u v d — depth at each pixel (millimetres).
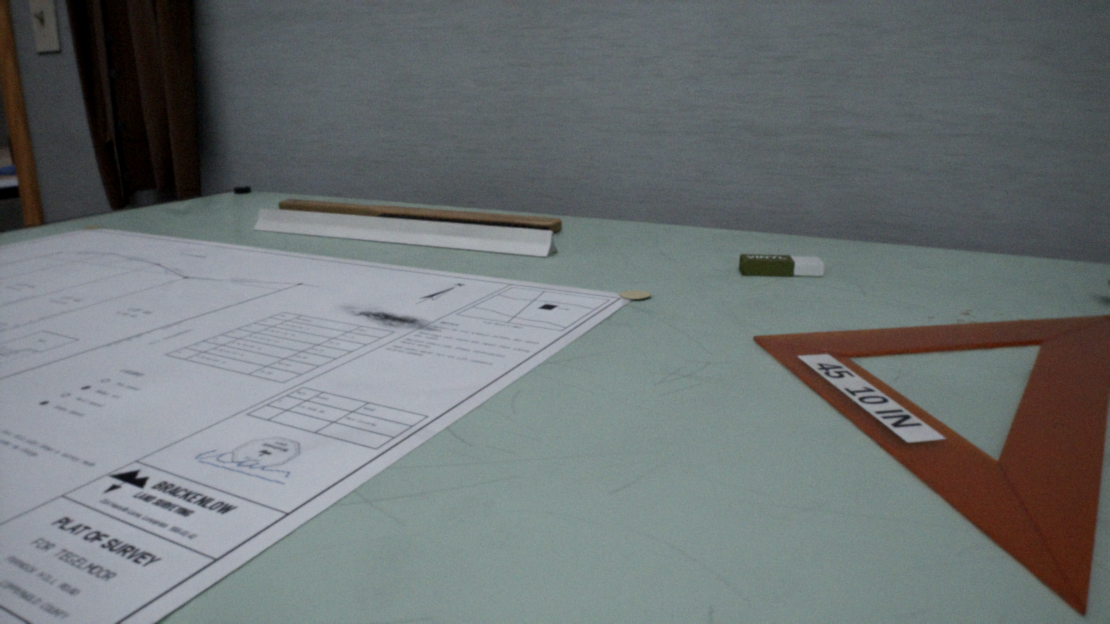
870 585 235
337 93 1057
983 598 228
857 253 674
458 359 427
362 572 244
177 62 1100
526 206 970
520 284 576
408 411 361
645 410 362
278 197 1002
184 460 314
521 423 349
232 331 474
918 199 766
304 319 498
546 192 952
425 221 713
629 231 770
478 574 243
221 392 383
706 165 854
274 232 777
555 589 236
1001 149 721
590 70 886
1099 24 659
